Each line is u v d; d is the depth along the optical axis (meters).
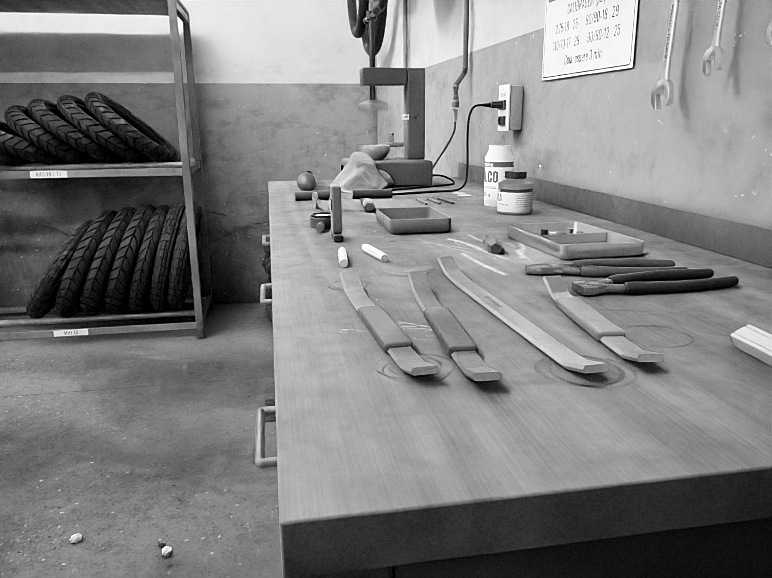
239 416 2.476
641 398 0.461
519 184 1.320
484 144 1.989
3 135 3.017
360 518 0.329
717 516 0.372
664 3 1.066
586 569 0.376
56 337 3.401
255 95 3.727
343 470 0.369
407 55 2.936
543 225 1.097
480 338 0.589
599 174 1.307
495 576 0.365
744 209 0.912
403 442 0.401
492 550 0.349
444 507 0.337
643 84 1.138
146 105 3.636
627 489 0.355
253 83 3.709
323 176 3.912
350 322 0.639
